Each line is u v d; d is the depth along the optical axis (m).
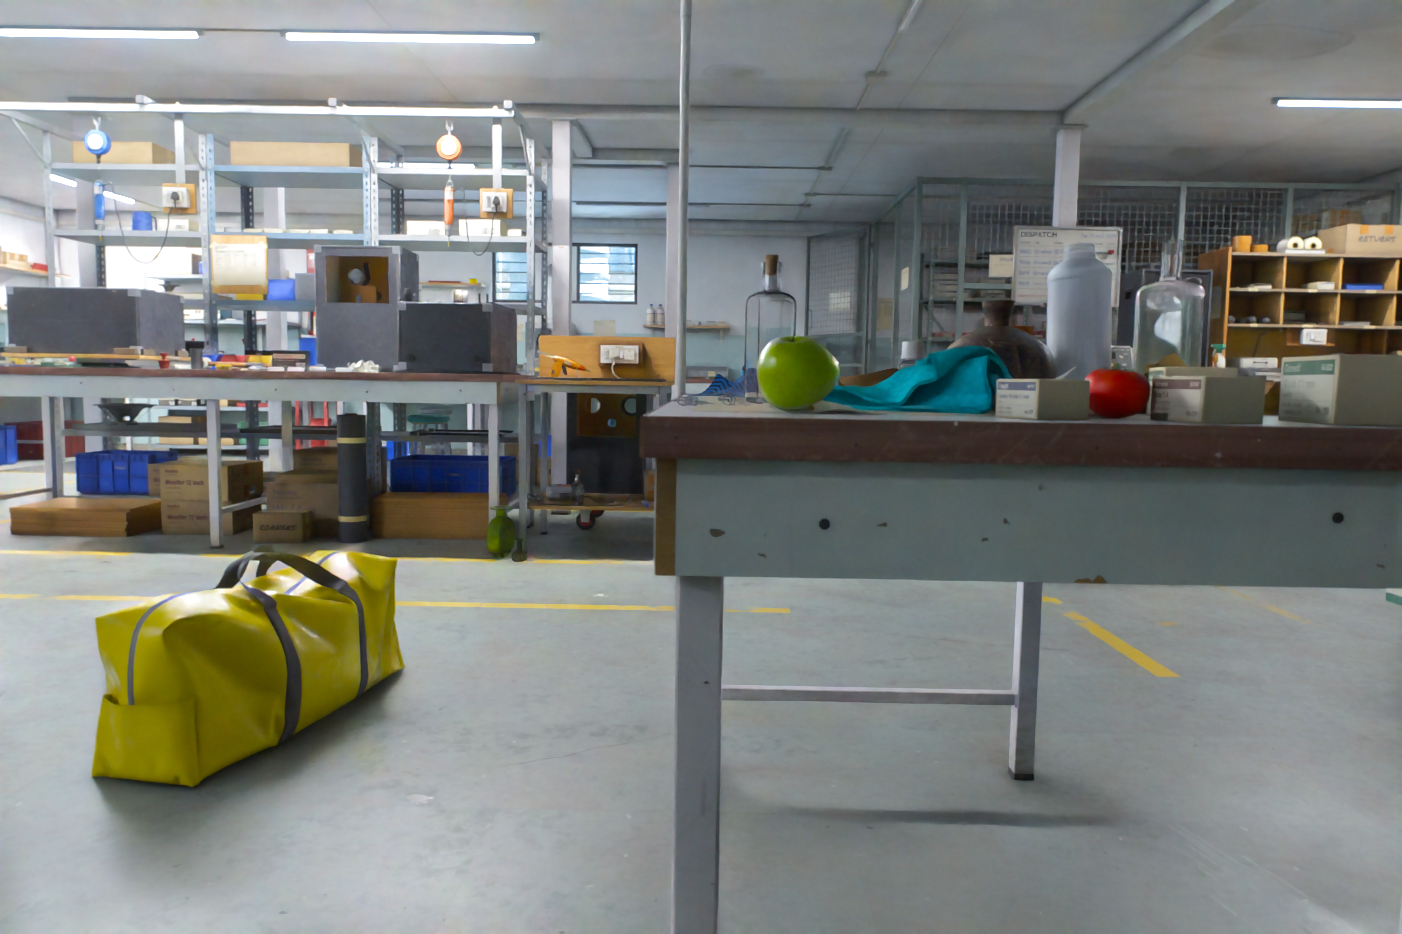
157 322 4.624
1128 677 2.661
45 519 4.643
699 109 5.432
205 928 1.387
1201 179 7.114
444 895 1.486
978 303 9.283
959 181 6.665
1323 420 0.845
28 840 1.638
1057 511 0.786
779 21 4.131
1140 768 2.027
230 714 1.937
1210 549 0.788
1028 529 0.788
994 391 0.979
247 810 1.764
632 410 9.416
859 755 2.072
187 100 5.452
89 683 2.464
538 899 1.479
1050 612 3.410
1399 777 2.002
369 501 5.024
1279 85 4.887
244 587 2.066
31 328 4.465
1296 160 6.477
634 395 5.238
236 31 4.331
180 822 1.712
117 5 4.074
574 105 5.436
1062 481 0.784
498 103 5.440
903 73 4.796
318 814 1.752
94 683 2.464
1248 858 1.646
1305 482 0.782
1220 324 5.724
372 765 1.976
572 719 2.262
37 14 4.192
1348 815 1.819
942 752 2.097
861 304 9.268
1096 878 1.570
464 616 3.215
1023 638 1.932
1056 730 2.242
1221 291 5.718
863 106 5.380
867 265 8.387
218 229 9.302
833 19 4.098
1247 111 5.353
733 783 1.917
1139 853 1.657
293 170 5.049
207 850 1.614
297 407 9.111
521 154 6.469
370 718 2.246
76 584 3.598
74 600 3.348
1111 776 1.982
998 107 5.356
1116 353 5.282
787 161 6.754
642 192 7.961
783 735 2.182
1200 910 1.479
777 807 1.812
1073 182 5.456
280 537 4.536
